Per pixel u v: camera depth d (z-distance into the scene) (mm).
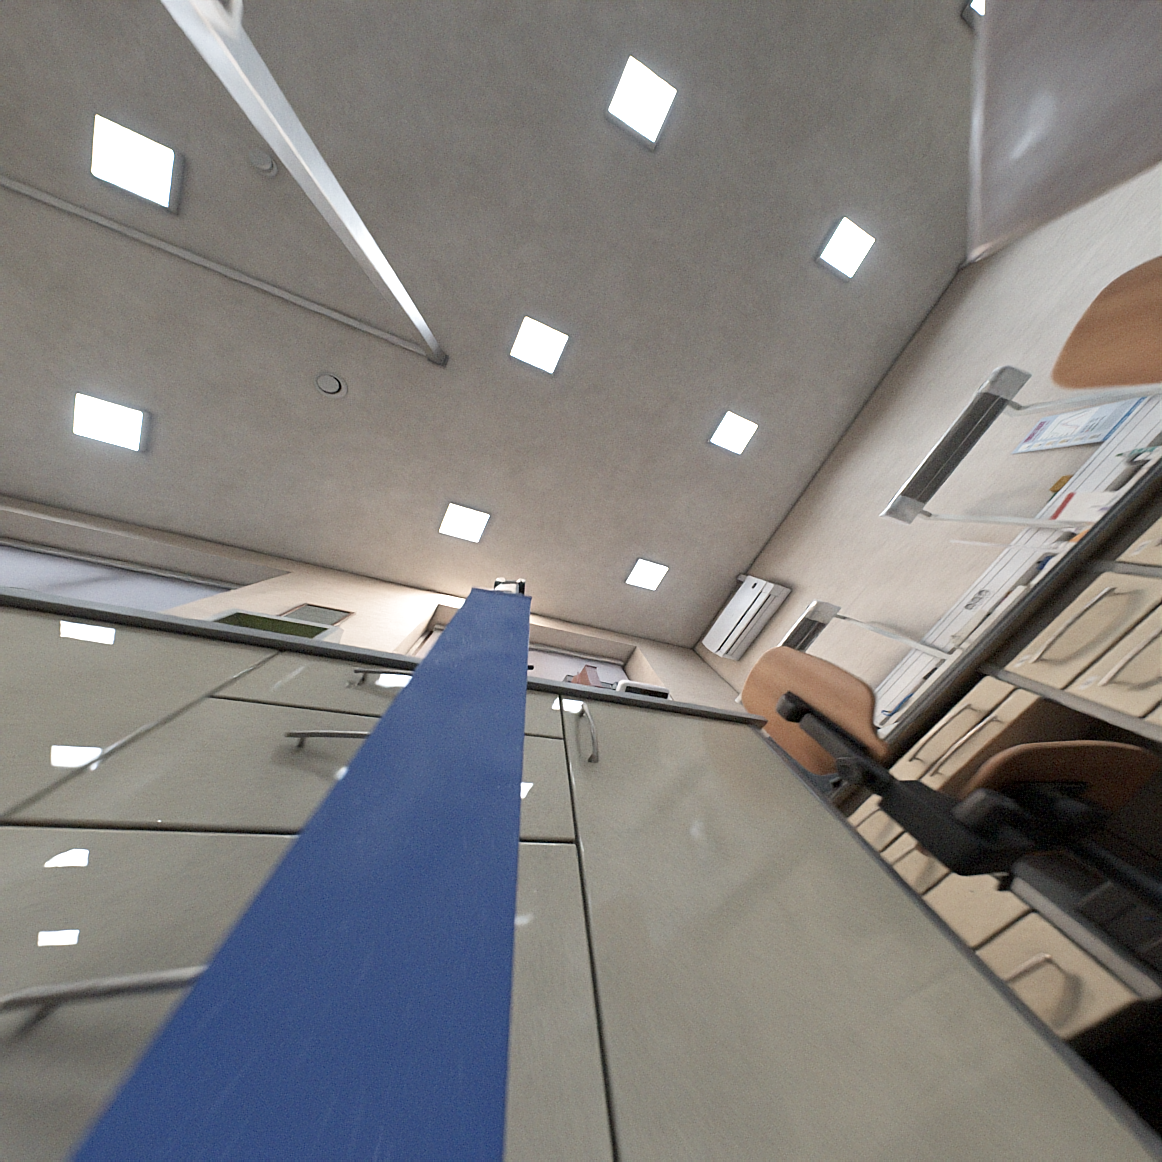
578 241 1874
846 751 690
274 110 697
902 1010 348
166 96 1457
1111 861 522
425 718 229
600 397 2191
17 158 1454
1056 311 1650
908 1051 316
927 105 1904
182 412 1868
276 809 349
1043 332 1662
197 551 1939
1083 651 793
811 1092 271
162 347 1755
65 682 411
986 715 891
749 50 1702
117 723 383
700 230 1947
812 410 2459
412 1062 95
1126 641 747
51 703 382
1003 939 726
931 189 2060
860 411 2516
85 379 1752
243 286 1719
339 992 104
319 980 105
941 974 396
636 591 2790
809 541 2423
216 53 605
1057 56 347
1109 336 728
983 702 903
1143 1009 617
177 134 1501
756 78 1745
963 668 953
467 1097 91
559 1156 211
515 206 1776
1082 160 363
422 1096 90
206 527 2097
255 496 2078
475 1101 91
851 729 737
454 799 176
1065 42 340
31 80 1386
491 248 1824
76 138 1460
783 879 455
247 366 1840
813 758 814
